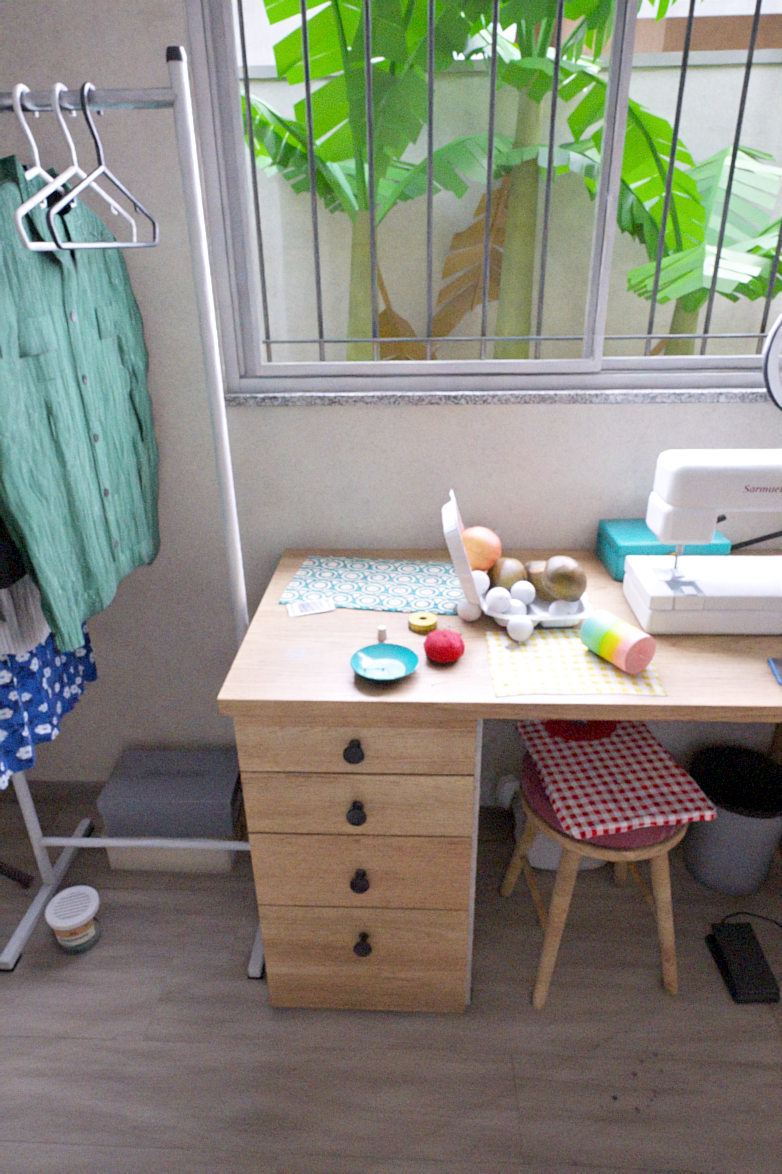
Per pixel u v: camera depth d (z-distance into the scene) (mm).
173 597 1719
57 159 1339
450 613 1331
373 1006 1410
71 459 1145
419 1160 1211
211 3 1258
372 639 1257
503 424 1509
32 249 961
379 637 1251
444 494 1580
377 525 1618
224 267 1417
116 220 1379
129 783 1730
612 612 1333
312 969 1373
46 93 1028
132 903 1696
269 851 1249
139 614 1743
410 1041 1392
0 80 1291
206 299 1135
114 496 1323
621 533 1469
